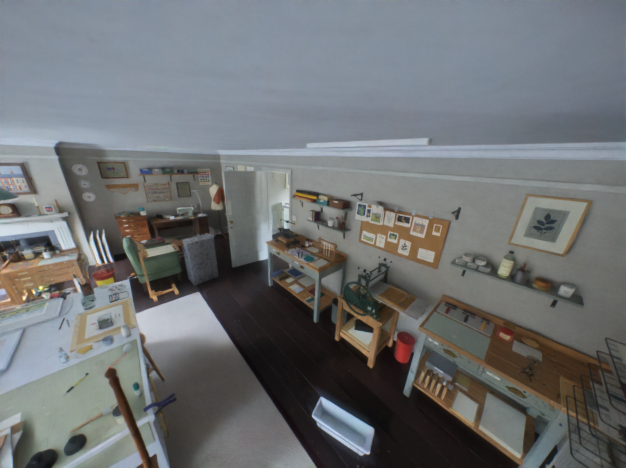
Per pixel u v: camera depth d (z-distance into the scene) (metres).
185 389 2.093
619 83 0.410
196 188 5.618
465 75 0.400
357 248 2.936
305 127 1.108
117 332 1.579
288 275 3.774
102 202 4.465
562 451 1.502
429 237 2.191
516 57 0.328
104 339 1.485
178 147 4.344
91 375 1.279
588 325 1.522
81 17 0.270
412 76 0.413
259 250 4.726
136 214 4.752
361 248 2.884
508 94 0.495
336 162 2.896
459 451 1.718
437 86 0.461
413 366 1.982
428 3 0.225
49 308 1.780
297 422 1.868
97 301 1.918
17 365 1.323
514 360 1.540
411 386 2.046
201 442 1.710
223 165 5.771
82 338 1.516
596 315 1.485
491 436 1.647
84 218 4.348
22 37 0.323
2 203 3.361
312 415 1.788
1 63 0.424
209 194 5.884
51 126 1.492
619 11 0.226
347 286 2.436
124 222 4.490
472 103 0.576
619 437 0.859
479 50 0.312
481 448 1.741
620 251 1.357
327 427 1.750
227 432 1.778
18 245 3.771
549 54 0.316
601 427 0.890
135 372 1.306
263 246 4.751
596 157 1.335
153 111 0.842
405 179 2.260
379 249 2.678
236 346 2.591
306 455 1.657
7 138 3.236
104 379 1.259
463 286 2.063
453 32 0.272
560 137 1.125
